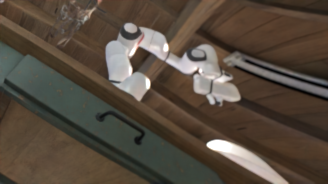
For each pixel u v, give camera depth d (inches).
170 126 19.92
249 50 65.48
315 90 58.41
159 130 20.41
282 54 62.89
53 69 24.29
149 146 19.30
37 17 102.23
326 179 75.34
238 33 64.56
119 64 40.20
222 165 18.34
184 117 90.92
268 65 58.93
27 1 108.87
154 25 81.56
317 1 55.92
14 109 24.41
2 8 119.81
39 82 22.27
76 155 23.09
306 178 73.38
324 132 68.66
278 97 69.02
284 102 69.17
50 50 23.73
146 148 19.08
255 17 60.84
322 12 53.97
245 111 69.43
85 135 20.07
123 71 39.80
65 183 27.79
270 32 61.28
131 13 85.10
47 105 20.66
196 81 36.11
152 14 80.02
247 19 61.83
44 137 24.29
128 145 19.06
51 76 23.14
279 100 69.37
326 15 52.00
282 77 59.21
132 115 21.54
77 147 22.27
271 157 75.71
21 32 24.62
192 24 58.46
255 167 28.06
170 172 17.57
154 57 74.54
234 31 64.82
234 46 66.86
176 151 19.36
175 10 73.49
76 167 24.34
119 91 21.90
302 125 68.80
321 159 74.54
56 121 20.58
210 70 35.94
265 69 58.56
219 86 35.05
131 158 18.30
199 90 34.92
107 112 19.88
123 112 22.02
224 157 18.61
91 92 23.07
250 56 64.58
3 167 34.92
